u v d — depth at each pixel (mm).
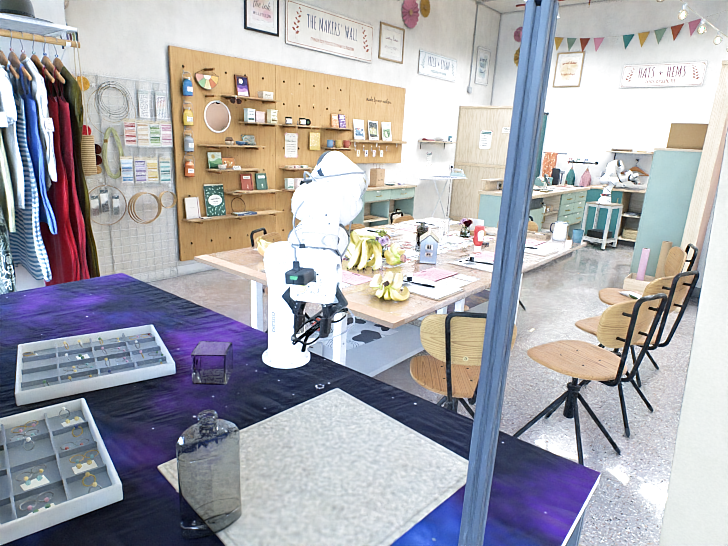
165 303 1672
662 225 4914
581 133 8319
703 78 7116
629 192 7902
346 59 6164
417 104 7496
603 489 2169
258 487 821
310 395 1127
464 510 509
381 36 6547
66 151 2524
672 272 3130
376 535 734
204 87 4700
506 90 9010
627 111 7825
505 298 437
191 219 4822
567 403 2358
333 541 719
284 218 5862
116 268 4511
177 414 1027
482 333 1958
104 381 1110
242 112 5114
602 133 8113
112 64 4122
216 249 5226
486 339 457
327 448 932
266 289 3311
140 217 4581
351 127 6412
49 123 2361
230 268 2543
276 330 1241
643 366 3426
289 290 1026
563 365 2208
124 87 4233
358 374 1238
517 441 991
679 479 520
